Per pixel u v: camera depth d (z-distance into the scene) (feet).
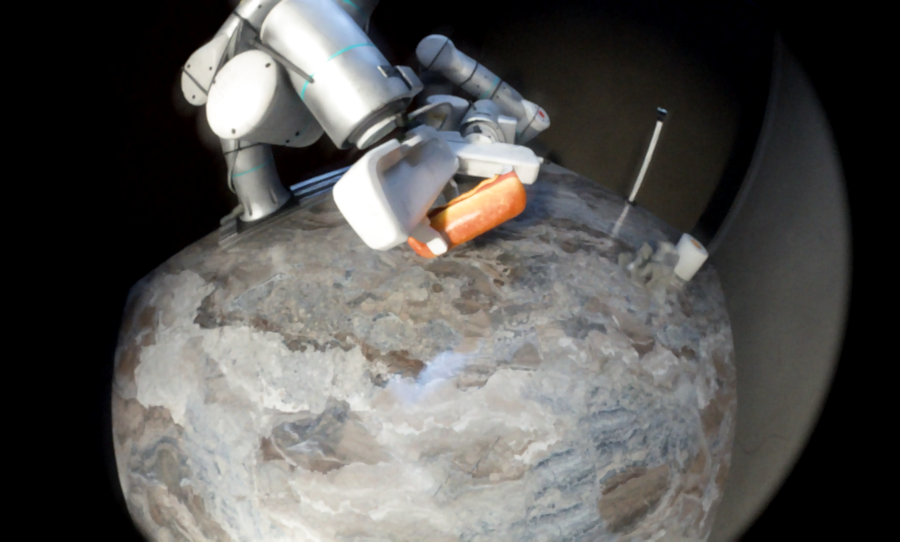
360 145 0.675
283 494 0.392
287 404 0.684
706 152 3.884
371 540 0.338
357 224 0.580
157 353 0.576
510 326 1.076
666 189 5.798
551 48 6.450
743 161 2.665
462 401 0.796
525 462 0.597
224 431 0.490
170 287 0.953
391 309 1.115
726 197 3.749
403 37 6.320
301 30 0.385
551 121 8.393
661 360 0.857
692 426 0.502
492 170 1.097
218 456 0.390
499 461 0.608
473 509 0.465
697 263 1.231
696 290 1.278
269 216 1.492
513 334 1.042
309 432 0.621
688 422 0.531
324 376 0.814
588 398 0.774
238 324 0.908
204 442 0.401
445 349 0.972
